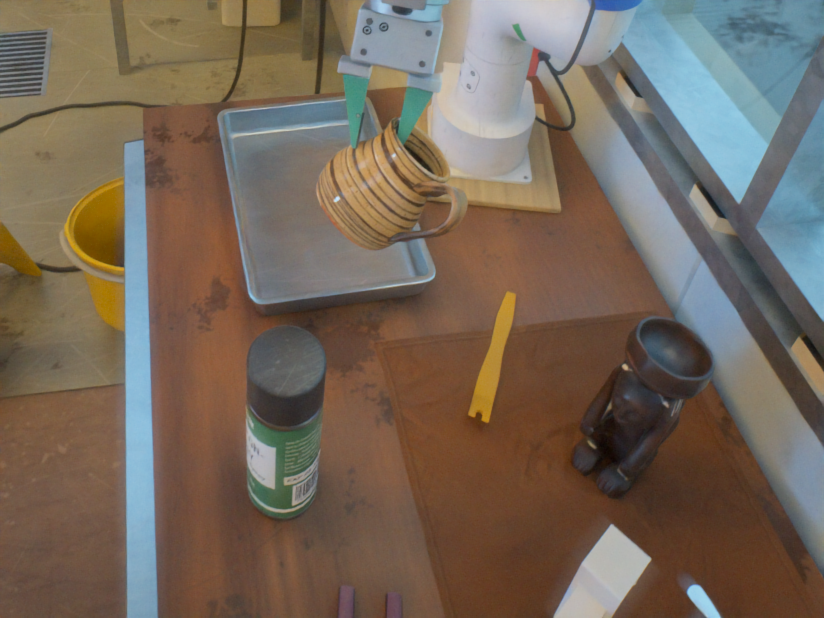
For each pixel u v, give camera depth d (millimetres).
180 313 983
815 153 823
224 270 1029
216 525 807
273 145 1186
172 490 831
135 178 1184
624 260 1045
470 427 881
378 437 873
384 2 702
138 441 901
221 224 1082
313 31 2699
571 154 1181
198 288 1009
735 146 974
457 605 756
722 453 862
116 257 2121
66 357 1951
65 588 1593
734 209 917
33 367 1931
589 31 932
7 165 2404
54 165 2406
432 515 814
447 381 920
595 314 986
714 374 953
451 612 752
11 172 2384
